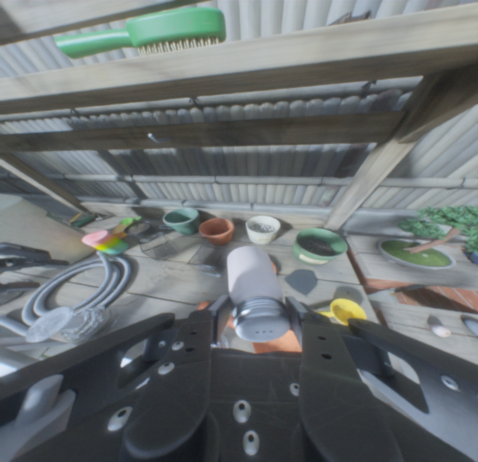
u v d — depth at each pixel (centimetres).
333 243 40.6
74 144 37.0
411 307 63.3
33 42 35.4
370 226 68.9
